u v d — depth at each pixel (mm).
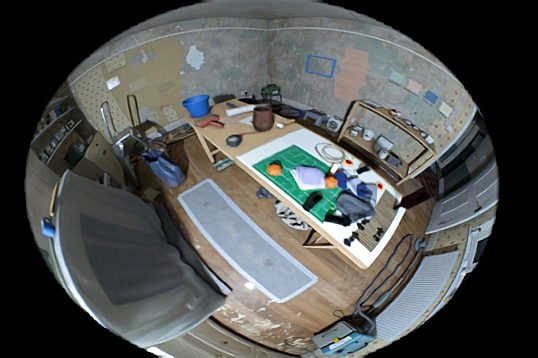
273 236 1186
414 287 447
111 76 509
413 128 940
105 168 1074
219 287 867
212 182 1498
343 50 786
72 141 619
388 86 882
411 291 428
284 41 1111
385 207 555
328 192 610
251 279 958
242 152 752
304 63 1431
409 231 1081
